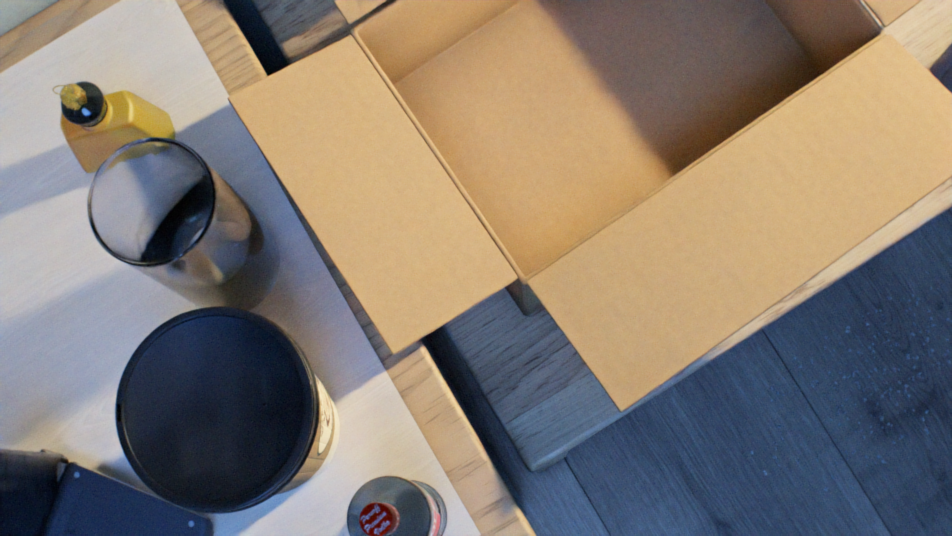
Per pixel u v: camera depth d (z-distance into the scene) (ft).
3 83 2.322
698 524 4.956
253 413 1.693
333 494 2.125
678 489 4.990
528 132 2.585
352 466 2.134
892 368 5.046
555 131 2.582
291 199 2.252
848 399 5.025
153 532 2.077
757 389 5.058
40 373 2.197
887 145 2.110
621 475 5.014
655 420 5.054
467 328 2.517
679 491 4.988
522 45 2.626
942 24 2.603
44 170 2.279
